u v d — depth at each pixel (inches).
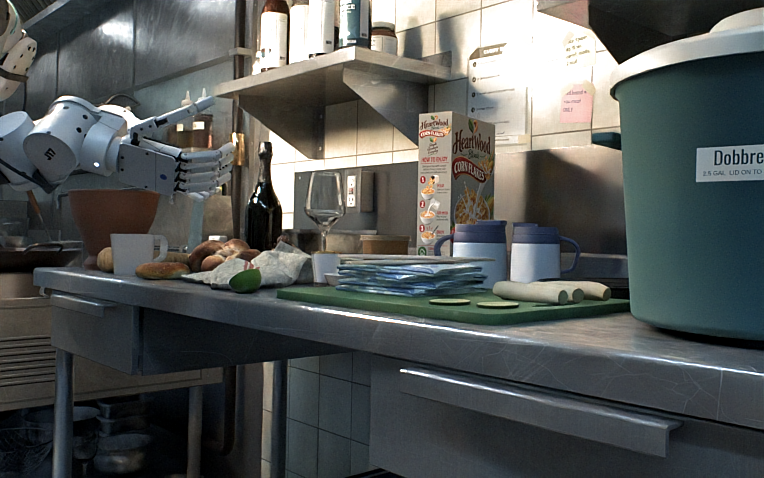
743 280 23.76
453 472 29.24
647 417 22.65
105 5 132.31
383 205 75.36
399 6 74.71
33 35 154.62
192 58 106.37
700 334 27.75
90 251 66.38
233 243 61.08
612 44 47.66
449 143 54.48
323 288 41.57
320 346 63.08
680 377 21.95
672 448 22.57
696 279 24.87
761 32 23.01
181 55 109.03
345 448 78.62
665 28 50.74
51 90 153.14
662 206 26.00
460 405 27.66
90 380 85.25
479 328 28.44
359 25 65.94
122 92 124.95
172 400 109.05
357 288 39.48
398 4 74.83
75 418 114.73
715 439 21.61
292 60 72.86
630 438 22.46
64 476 67.45
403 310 32.82
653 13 47.43
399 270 38.08
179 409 107.29
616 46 47.97
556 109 60.01
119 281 53.59
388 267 38.16
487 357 27.51
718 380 21.11
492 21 65.43
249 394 93.25
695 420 22.07
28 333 80.94
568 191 58.81
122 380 87.69
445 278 38.80
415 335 30.41
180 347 54.75
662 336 26.99
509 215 63.16
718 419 21.08
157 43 115.40
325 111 83.41
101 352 56.79
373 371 33.04
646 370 22.77
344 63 62.70
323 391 81.84
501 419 27.54
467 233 47.19
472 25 67.20
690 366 21.77
